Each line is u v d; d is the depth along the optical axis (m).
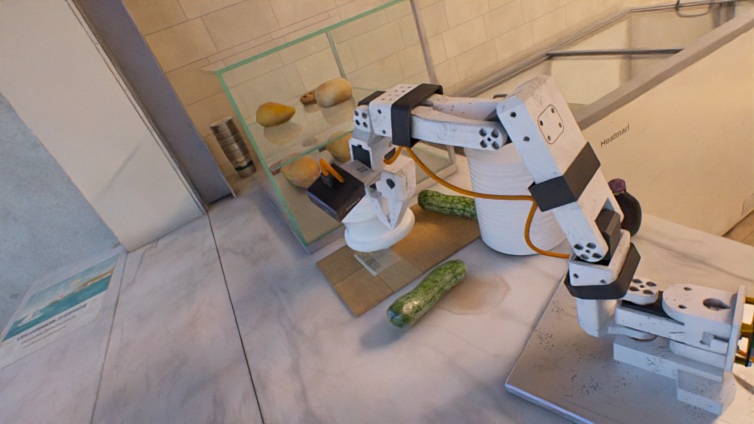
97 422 0.513
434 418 0.374
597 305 0.333
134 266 0.897
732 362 0.283
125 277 0.863
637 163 1.155
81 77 0.830
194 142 1.027
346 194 0.374
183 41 1.093
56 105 0.826
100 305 0.787
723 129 1.320
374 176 0.411
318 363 0.477
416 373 0.422
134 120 0.898
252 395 0.468
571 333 0.390
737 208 1.572
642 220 0.507
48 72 0.804
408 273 0.560
